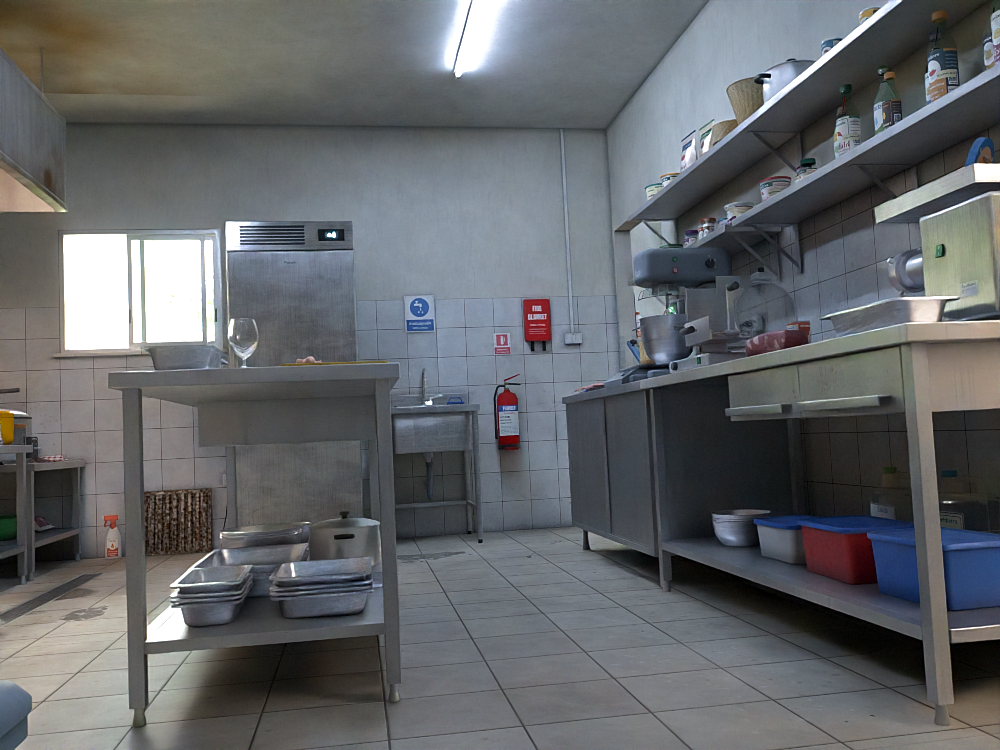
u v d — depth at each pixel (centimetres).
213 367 237.1
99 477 562.4
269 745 194.2
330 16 447.6
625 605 329.6
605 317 625.7
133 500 214.6
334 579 231.8
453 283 609.2
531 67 521.8
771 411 248.4
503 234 617.5
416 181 609.8
